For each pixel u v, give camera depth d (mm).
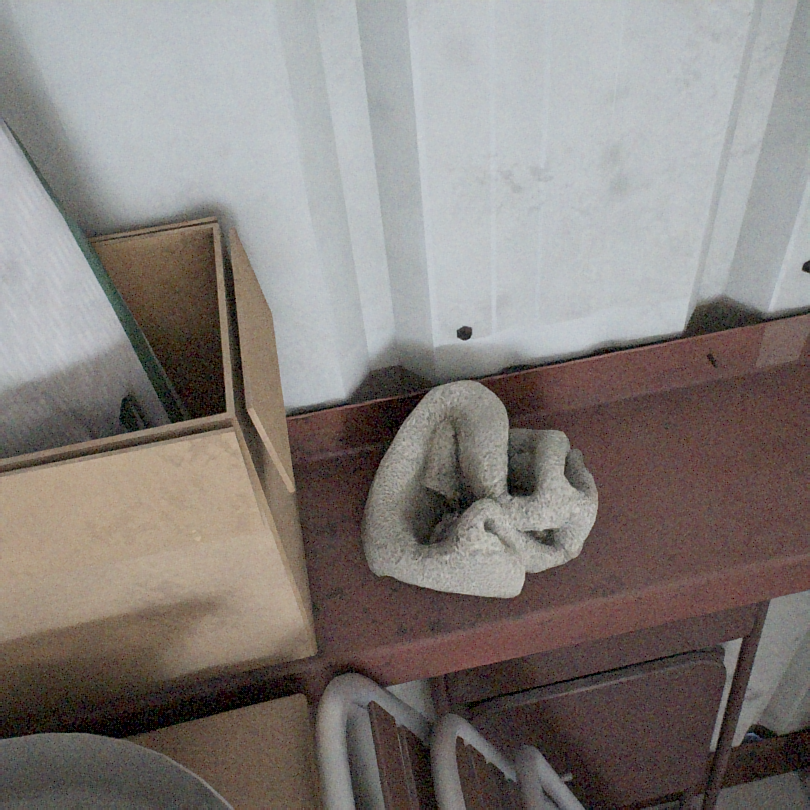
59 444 557
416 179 645
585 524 730
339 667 721
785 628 1392
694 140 667
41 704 681
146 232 611
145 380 573
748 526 775
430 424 749
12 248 477
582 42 590
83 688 677
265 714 669
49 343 519
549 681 1200
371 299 759
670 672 1277
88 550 530
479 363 796
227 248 656
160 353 682
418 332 769
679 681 1298
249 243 651
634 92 632
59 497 499
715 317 877
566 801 1020
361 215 694
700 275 807
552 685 1270
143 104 560
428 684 1349
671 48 607
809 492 794
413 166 638
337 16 578
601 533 778
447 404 743
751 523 777
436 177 643
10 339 507
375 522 730
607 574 753
